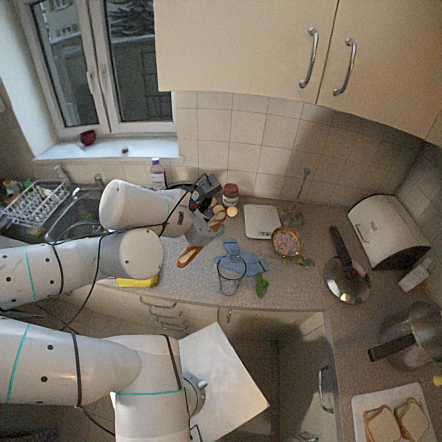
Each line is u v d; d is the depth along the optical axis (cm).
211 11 29.0
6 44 52.9
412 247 60.4
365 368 44.4
